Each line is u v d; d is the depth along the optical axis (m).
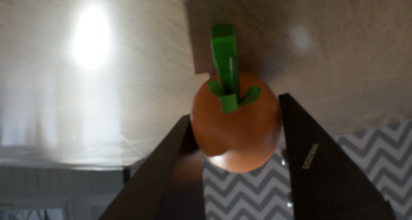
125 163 0.562
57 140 0.239
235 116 0.107
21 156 0.336
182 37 0.089
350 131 0.490
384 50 0.112
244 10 0.077
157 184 0.098
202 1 0.070
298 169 0.083
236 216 0.636
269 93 0.109
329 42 0.102
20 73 0.093
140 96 0.143
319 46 0.105
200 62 0.110
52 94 0.121
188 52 0.100
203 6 0.073
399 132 0.494
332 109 0.242
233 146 0.106
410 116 0.422
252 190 0.629
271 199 0.605
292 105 0.116
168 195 0.096
